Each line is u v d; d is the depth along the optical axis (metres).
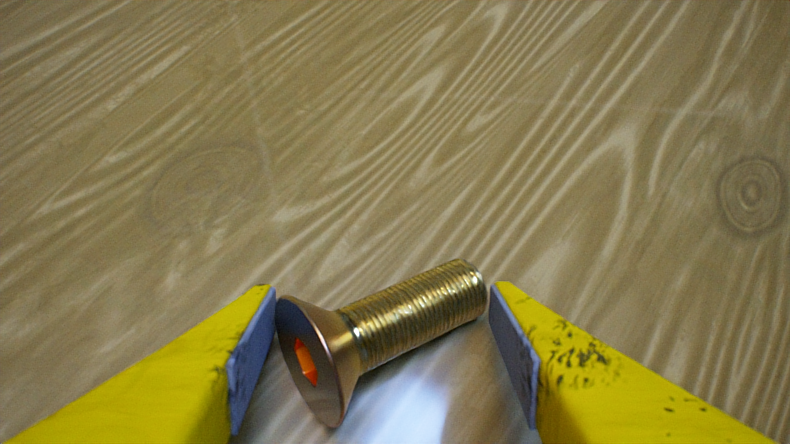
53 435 0.081
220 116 0.184
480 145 0.192
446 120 0.196
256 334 0.124
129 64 0.190
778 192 0.199
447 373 0.152
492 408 0.149
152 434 0.081
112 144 0.174
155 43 0.196
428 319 0.142
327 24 0.212
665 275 0.176
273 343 0.150
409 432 0.143
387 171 0.182
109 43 0.194
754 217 0.192
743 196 0.196
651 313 0.169
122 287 0.152
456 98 0.202
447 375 0.152
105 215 0.162
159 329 0.148
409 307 0.139
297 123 0.187
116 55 0.191
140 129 0.178
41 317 0.145
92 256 0.155
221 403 0.100
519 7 0.231
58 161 0.169
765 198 0.197
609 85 0.215
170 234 0.162
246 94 0.190
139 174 0.170
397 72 0.204
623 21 0.235
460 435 0.145
